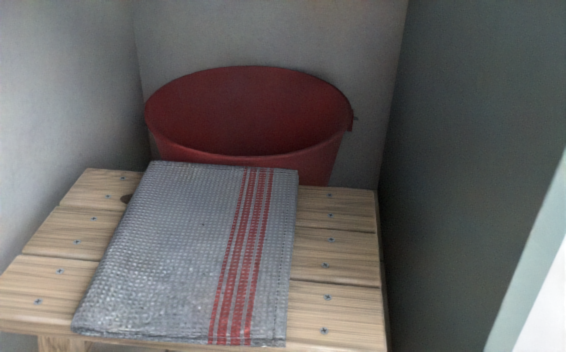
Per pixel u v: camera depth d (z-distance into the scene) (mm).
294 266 459
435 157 507
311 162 632
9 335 556
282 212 508
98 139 740
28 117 559
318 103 796
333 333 398
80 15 657
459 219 406
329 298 428
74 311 410
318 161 643
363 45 816
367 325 406
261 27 816
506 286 299
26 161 562
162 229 483
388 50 816
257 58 847
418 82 631
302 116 828
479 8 398
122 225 483
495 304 314
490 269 328
